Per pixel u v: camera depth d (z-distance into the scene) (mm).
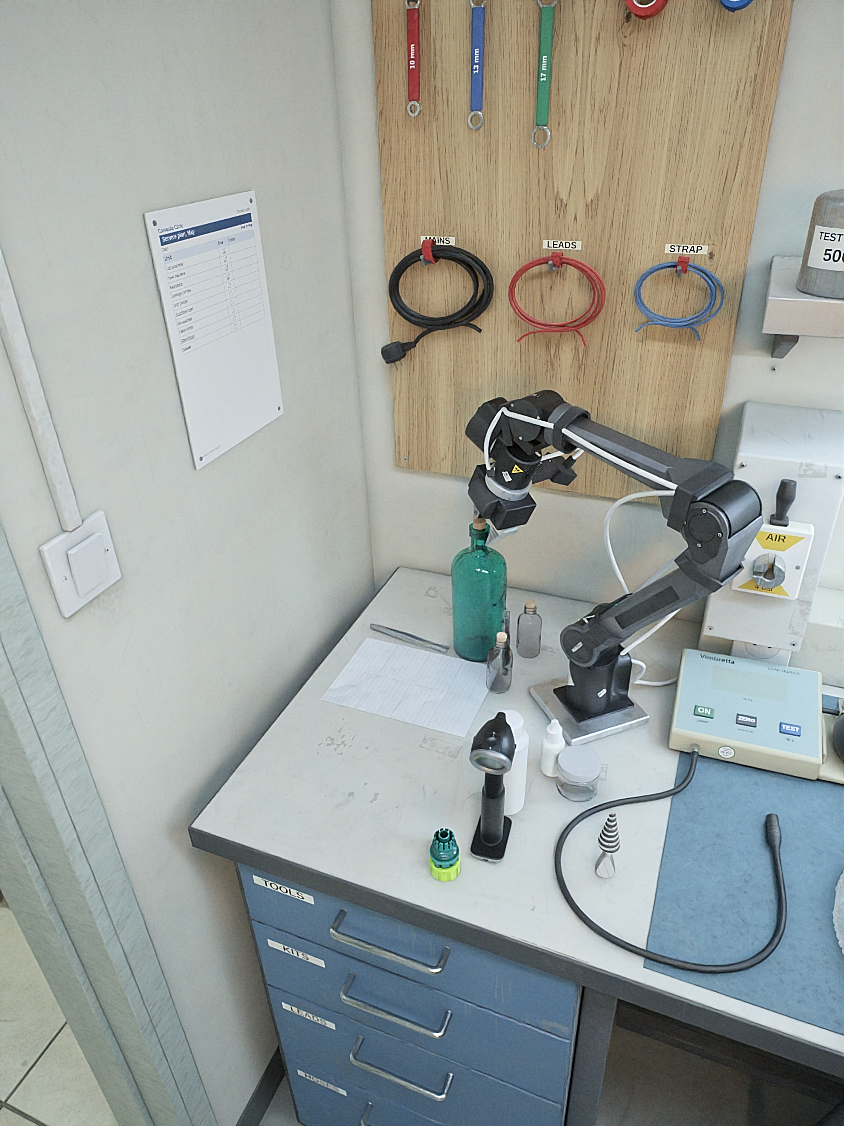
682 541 1279
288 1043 1243
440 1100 1062
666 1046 1602
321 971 1081
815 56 910
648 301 1098
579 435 953
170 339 890
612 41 963
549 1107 1029
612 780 1044
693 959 827
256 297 1028
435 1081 1116
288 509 1210
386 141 1125
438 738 1122
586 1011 954
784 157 969
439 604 1412
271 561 1190
